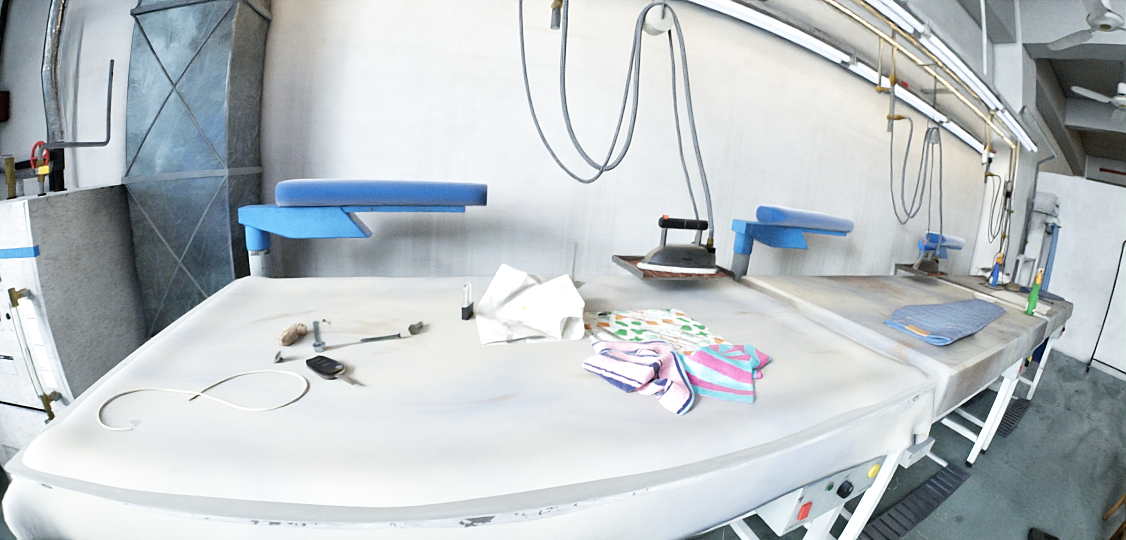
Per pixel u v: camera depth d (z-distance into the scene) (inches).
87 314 23.70
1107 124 88.80
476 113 48.41
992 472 51.02
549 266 57.33
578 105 52.09
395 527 12.30
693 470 16.03
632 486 15.05
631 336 30.01
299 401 17.35
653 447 16.82
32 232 15.91
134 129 26.99
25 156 24.49
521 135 51.00
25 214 15.11
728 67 57.06
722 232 65.02
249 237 34.53
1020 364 40.95
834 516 29.62
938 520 43.51
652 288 43.47
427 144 47.63
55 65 18.94
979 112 67.18
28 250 15.84
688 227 42.58
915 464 57.96
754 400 21.61
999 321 40.54
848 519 45.11
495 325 28.76
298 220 35.77
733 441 17.54
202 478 10.57
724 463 16.53
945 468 51.75
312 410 16.90
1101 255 91.16
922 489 47.78
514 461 15.32
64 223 20.11
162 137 28.74
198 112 29.74
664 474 15.72
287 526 10.95
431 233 50.95
